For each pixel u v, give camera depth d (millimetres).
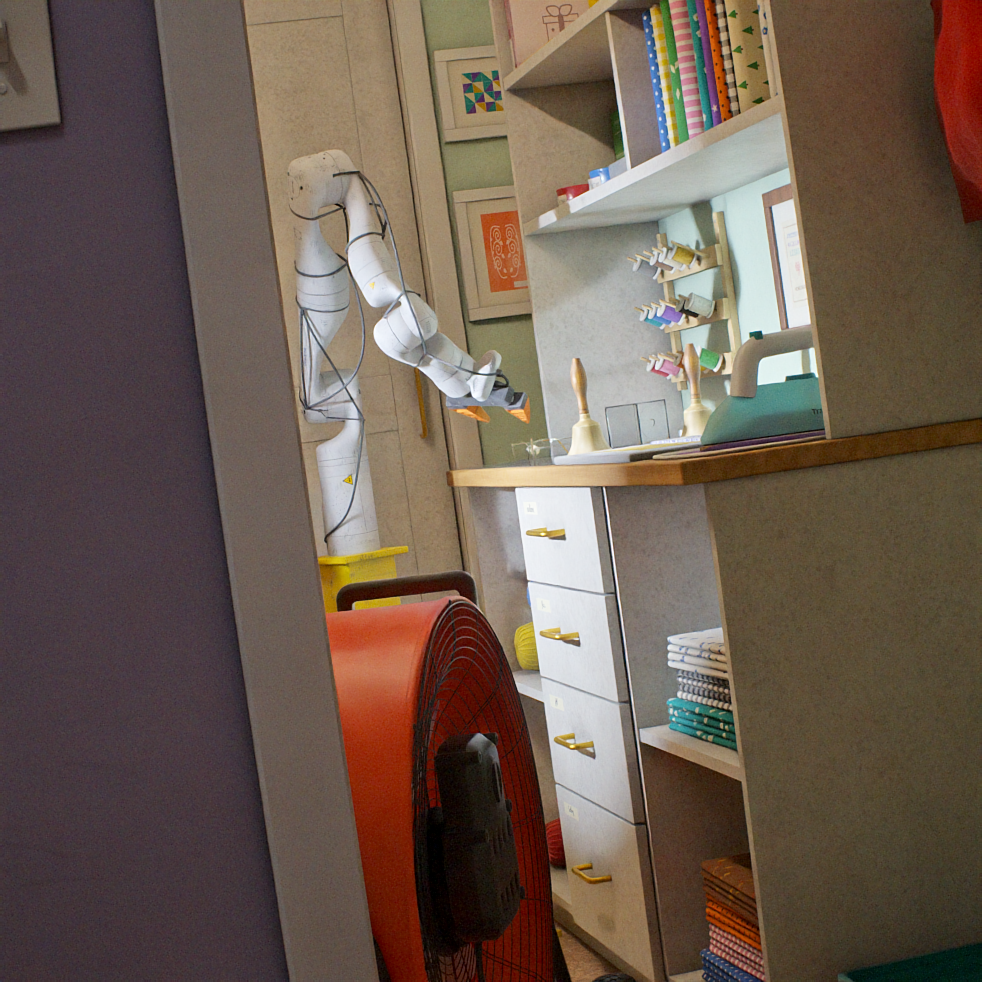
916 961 2567
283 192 4439
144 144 1308
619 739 3035
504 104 3917
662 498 3020
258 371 1311
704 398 3865
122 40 1305
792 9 2575
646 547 3015
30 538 1293
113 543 1305
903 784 2610
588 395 3949
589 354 3949
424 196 4440
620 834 3103
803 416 2683
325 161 3495
